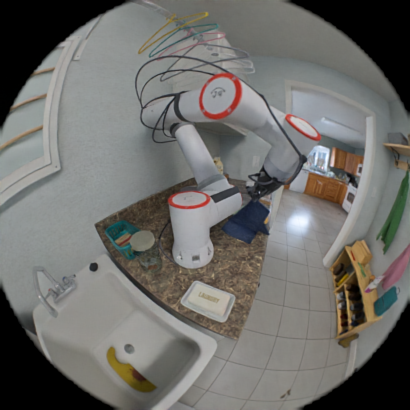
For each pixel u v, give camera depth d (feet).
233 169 4.425
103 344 0.693
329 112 3.999
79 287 0.814
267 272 4.165
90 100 0.688
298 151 0.558
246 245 1.545
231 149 4.137
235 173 4.453
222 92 0.416
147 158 1.891
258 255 1.381
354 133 4.071
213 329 0.670
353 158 7.322
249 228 1.747
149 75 1.178
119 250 1.249
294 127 0.491
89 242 1.219
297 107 5.549
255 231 1.702
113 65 0.602
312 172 10.971
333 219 7.357
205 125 2.605
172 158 2.431
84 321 0.652
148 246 0.980
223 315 0.770
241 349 1.802
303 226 6.771
